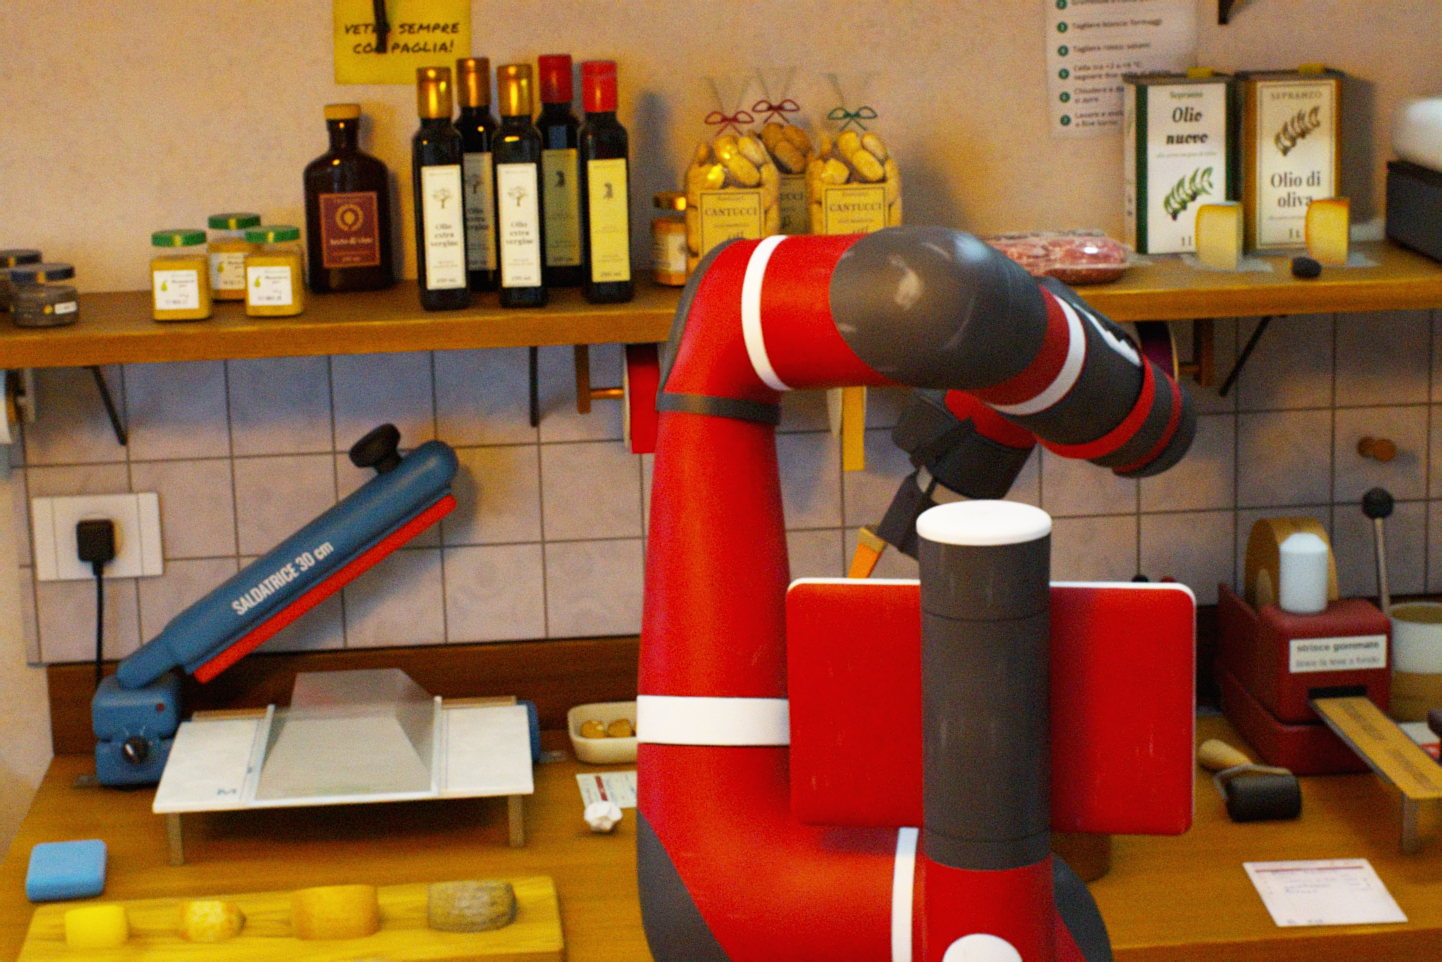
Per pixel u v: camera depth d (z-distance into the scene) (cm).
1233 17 284.8
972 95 284.3
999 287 186.7
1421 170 276.1
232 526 285.7
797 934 187.6
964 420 230.2
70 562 284.2
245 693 288.0
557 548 288.7
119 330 256.7
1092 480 291.7
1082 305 227.8
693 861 189.9
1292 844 251.1
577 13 279.7
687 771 191.0
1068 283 265.7
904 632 182.1
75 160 278.7
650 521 195.3
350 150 272.9
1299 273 265.8
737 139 264.8
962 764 177.7
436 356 283.9
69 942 231.1
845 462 270.1
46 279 258.1
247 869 253.2
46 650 286.6
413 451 275.3
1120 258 264.8
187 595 286.7
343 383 283.7
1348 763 269.1
